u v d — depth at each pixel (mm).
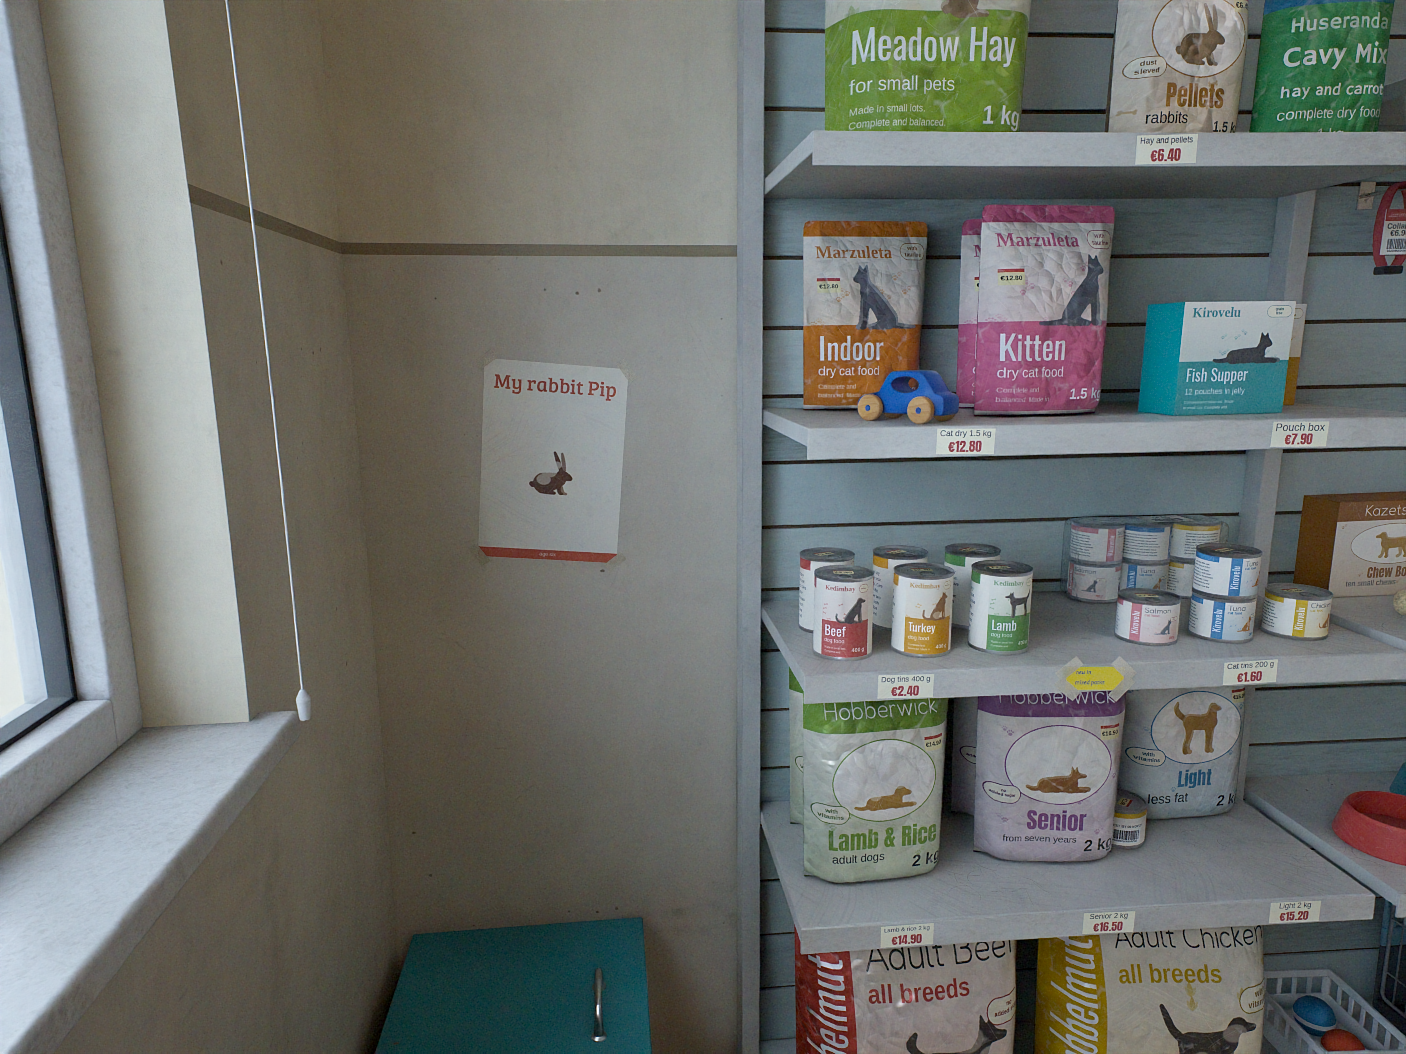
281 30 1118
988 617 1218
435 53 1298
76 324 838
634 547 1463
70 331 828
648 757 1535
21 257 798
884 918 1237
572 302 1381
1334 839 1434
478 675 1478
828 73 1175
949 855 1386
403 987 1390
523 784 1522
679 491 1453
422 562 1433
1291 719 1621
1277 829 1462
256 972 954
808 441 1089
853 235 1316
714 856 1583
